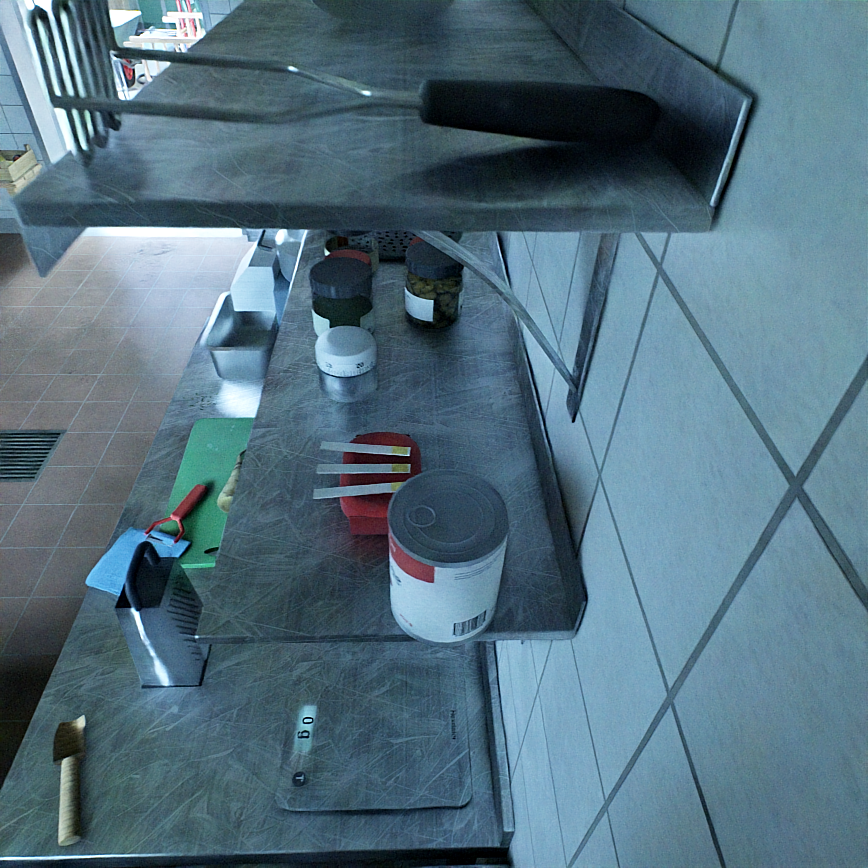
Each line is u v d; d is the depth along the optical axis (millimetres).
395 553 416
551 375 560
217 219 251
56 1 239
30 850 765
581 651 465
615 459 388
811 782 200
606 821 407
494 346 741
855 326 180
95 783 822
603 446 412
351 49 451
